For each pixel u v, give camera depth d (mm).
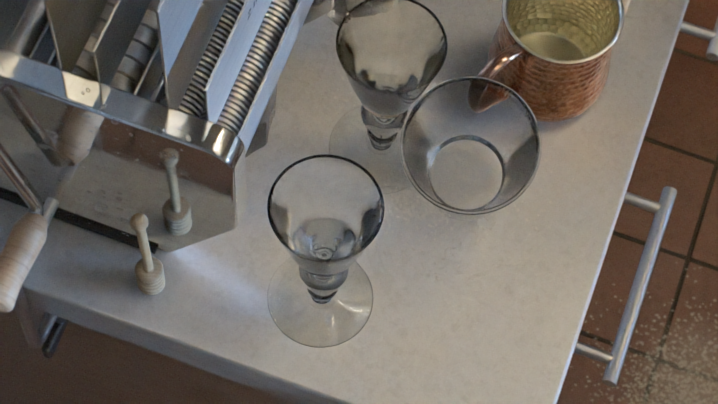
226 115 1121
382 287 1253
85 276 1246
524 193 1291
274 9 1160
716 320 2231
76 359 1559
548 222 1281
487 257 1267
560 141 1311
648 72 1340
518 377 1228
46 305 1260
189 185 1136
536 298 1255
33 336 1302
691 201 2303
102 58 1088
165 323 1234
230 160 1089
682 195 2306
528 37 1348
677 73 2386
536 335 1243
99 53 1078
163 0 998
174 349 1243
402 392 1220
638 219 2288
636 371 2196
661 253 2268
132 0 1110
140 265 1224
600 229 1281
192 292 1245
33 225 1202
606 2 1272
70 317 1264
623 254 2265
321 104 1315
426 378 1225
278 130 1304
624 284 2247
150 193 1171
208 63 1141
